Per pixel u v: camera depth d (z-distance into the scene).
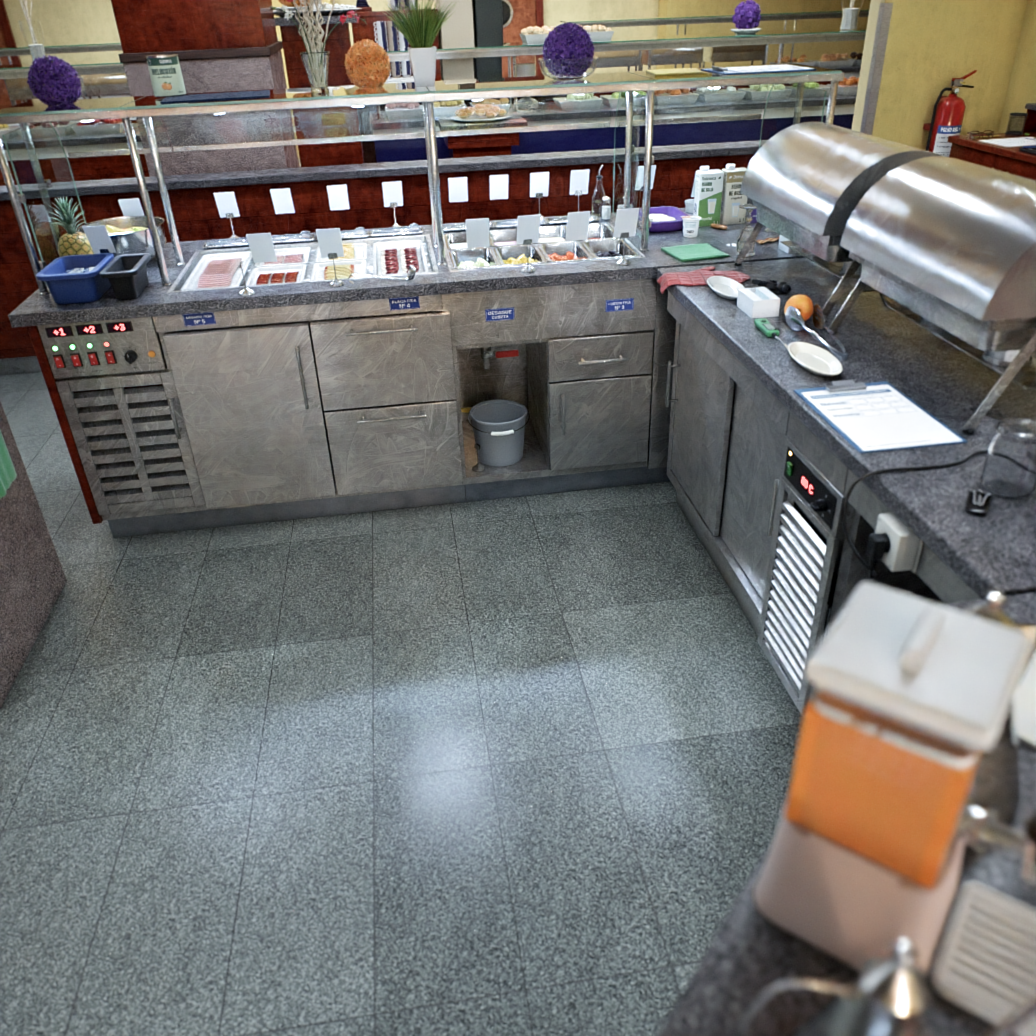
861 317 2.406
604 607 2.794
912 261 1.881
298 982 1.759
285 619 2.796
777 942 0.710
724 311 2.488
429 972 1.768
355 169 4.472
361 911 1.892
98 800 2.181
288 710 2.437
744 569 2.648
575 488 3.444
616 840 2.028
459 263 3.185
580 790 2.159
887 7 4.440
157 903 1.925
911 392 1.960
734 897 1.891
